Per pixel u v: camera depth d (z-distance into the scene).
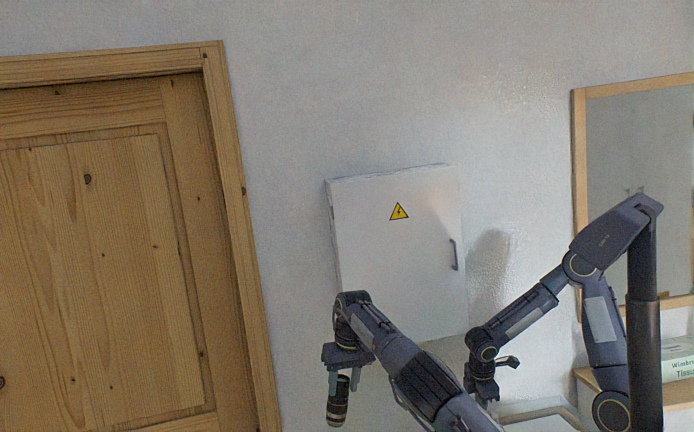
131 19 1.448
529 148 1.713
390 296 1.606
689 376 1.772
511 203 1.736
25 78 1.417
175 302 1.715
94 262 1.650
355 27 1.552
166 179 1.646
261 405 1.689
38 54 1.410
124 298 1.685
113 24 1.442
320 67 1.554
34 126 1.554
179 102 1.608
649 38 1.717
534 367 1.858
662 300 1.872
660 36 1.722
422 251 1.599
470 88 1.645
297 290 1.661
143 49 1.449
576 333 1.863
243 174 1.552
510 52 1.647
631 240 0.968
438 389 0.952
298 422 1.739
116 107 1.581
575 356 1.879
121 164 1.614
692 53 1.751
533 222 1.762
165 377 1.752
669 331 1.925
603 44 1.695
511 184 1.725
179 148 1.631
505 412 1.869
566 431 1.749
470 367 1.493
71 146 1.582
